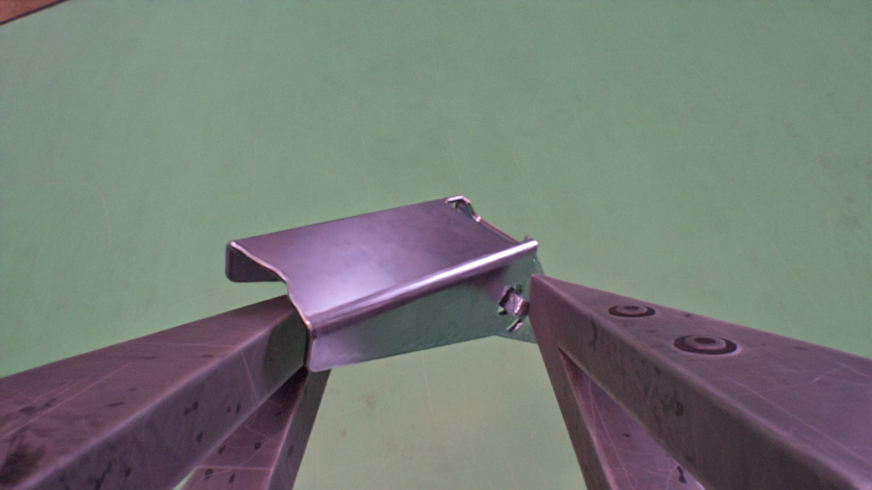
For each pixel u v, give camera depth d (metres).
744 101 0.424
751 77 0.435
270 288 0.387
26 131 0.486
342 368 0.354
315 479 0.323
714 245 0.369
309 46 0.502
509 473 0.315
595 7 0.490
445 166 0.422
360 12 0.517
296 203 0.419
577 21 0.483
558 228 0.387
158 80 0.500
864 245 0.359
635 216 0.386
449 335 0.095
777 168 0.393
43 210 0.441
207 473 0.071
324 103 0.466
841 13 0.458
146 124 0.475
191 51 0.515
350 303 0.074
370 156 0.434
